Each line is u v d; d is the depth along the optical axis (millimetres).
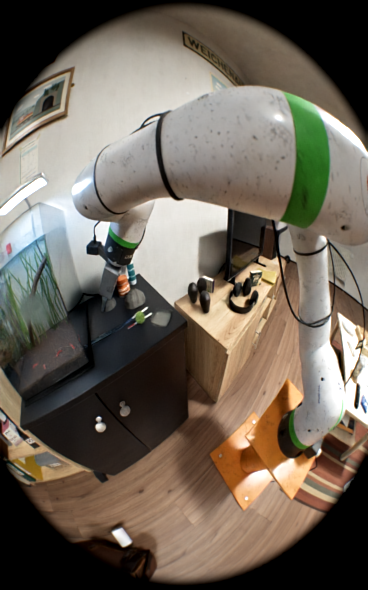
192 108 75
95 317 433
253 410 747
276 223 2230
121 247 336
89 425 263
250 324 686
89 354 291
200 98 71
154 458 582
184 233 808
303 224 91
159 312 441
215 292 893
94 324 405
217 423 734
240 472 462
